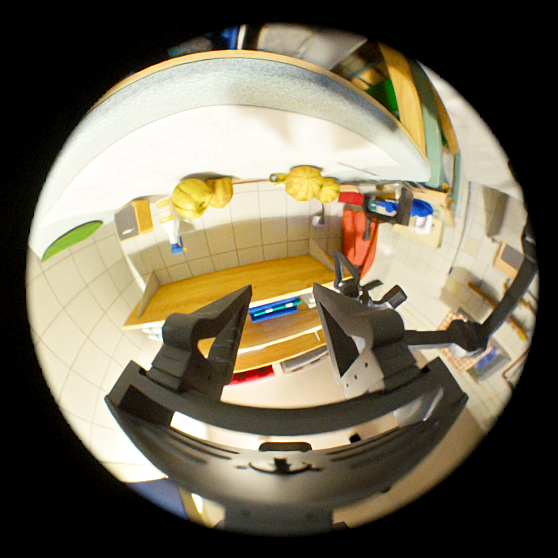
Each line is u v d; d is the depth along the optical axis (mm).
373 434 429
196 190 178
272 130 88
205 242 589
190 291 526
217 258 657
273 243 727
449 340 114
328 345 78
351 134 78
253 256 727
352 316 52
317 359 895
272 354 850
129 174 59
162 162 86
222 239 616
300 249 806
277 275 616
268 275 619
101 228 207
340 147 118
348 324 55
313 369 1096
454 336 108
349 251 767
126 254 403
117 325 284
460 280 497
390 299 188
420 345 155
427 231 399
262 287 539
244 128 77
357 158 143
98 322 178
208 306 69
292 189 248
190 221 505
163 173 117
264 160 190
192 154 102
